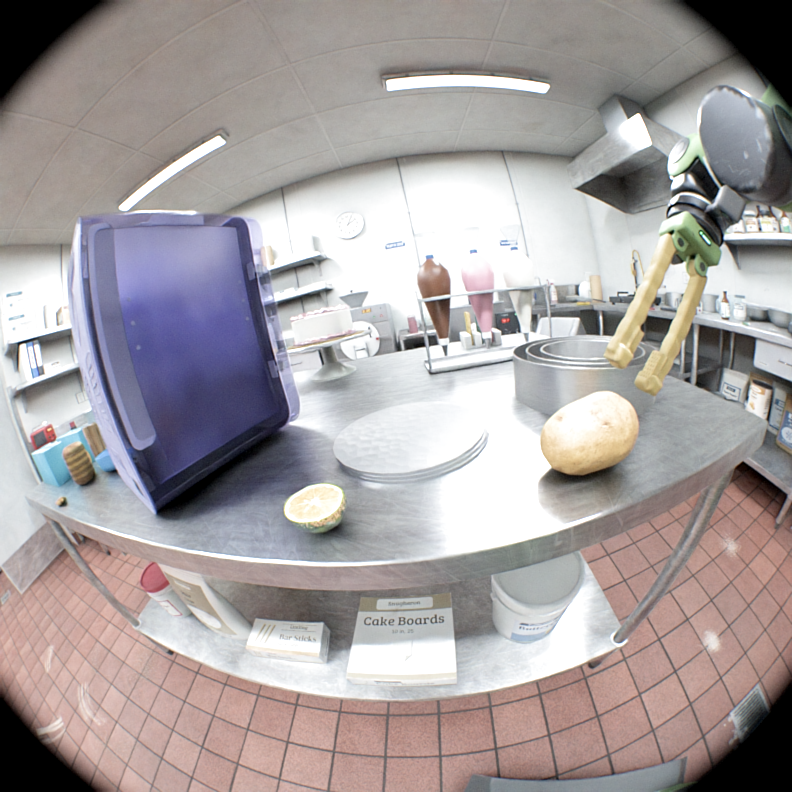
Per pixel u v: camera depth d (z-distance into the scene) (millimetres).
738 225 525
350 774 269
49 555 847
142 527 236
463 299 2758
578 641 437
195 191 1778
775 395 547
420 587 773
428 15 467
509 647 500
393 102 1329
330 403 593
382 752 351
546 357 388
